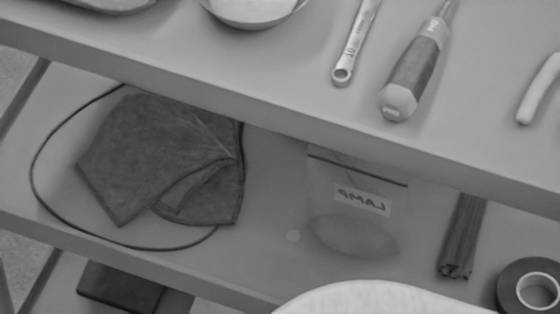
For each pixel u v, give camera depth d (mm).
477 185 1303
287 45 1386
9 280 2156
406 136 1330
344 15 1405
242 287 1584
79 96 1748
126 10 1379
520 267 1599
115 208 1658
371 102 1350
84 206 1666
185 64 1374
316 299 1252
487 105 1348
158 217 1658
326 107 1347
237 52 1381
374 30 1395
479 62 1374
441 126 1335
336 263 1625
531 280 1603
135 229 1649
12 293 2144
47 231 1636
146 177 1665
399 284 1262
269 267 1623
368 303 1250
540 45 1385
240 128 1723
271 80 1364
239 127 1723
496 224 1651
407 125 1336
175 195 1645
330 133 1325
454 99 1351
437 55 1360
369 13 1400
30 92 1750
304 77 1366
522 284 1600
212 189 1672
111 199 1664
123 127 1689
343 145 1330
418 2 1413
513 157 1317
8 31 1389
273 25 1375
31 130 1722
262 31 1395
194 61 1376
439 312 1245
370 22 1395
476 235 1630
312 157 1562
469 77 1365
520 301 1577
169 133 1679
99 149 1680
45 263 1967
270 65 1373
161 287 1947
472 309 1247
